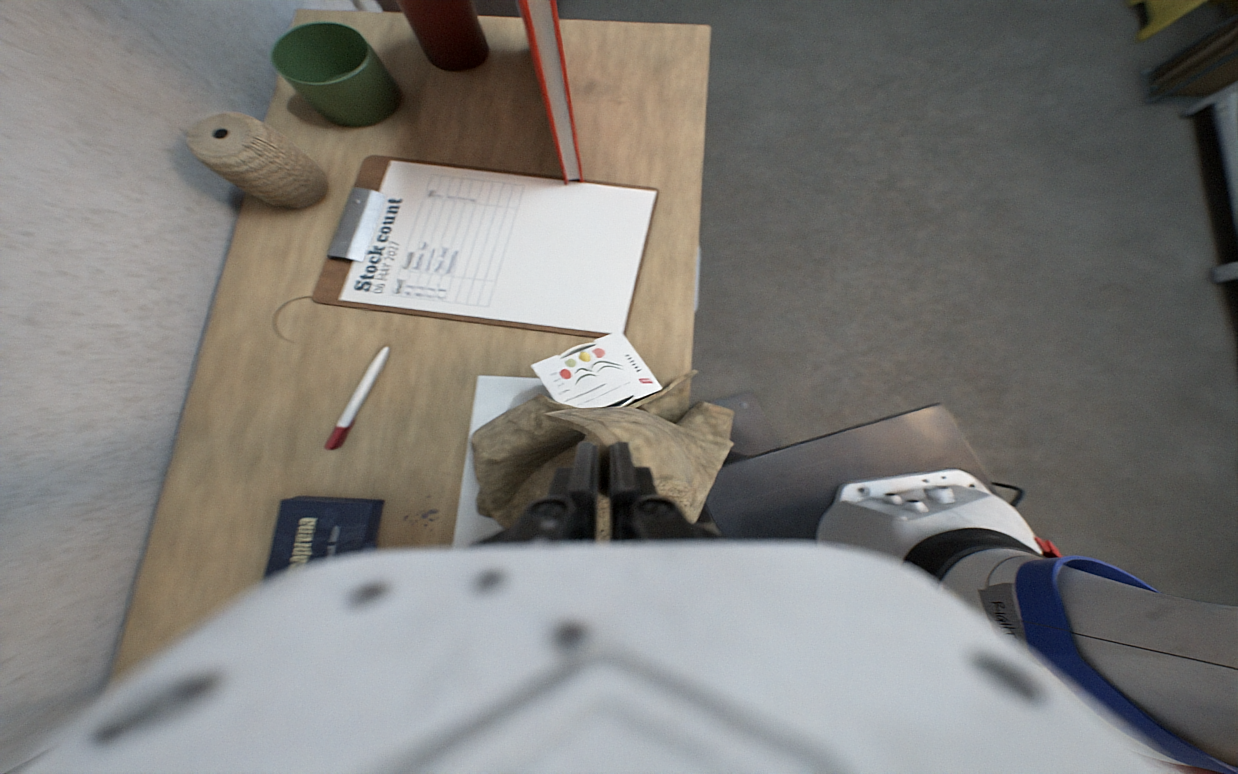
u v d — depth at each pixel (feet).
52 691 0.906
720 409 1.089
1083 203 4.298
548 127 1.243
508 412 0.959
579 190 1.190
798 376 3.963
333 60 1.221
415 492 1.052
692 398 3.922
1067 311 4.086
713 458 0.815
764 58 4.610
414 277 1.141
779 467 1.381
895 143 4.420
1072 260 4.183
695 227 1.185
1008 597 0.758
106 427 0.962
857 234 4.230
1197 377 3.969
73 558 0.923
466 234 1.165
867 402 3.919
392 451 1.070
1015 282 4.140
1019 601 0.737
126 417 0.999
